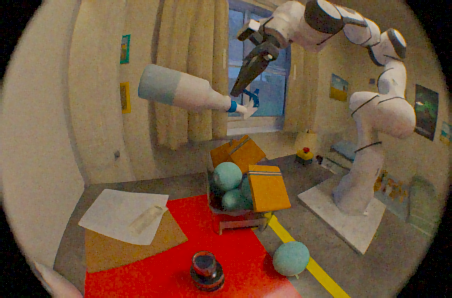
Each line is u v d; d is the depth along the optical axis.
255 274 0.210
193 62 0.661
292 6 0.234
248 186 0.323
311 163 0.681
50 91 0.185
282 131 1.085
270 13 0.834
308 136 1.054
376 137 0.266
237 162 0.444
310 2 0.168
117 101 0.527
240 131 1.059
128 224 0.300
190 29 0.610
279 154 1.287
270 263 0.233
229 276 0.209
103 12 0.296
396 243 0.116
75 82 0.372
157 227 0.311
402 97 0.146
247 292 0.170
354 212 0.295
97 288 0.094
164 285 0.170
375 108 0.228
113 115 0.529
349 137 1.714
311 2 0.166
